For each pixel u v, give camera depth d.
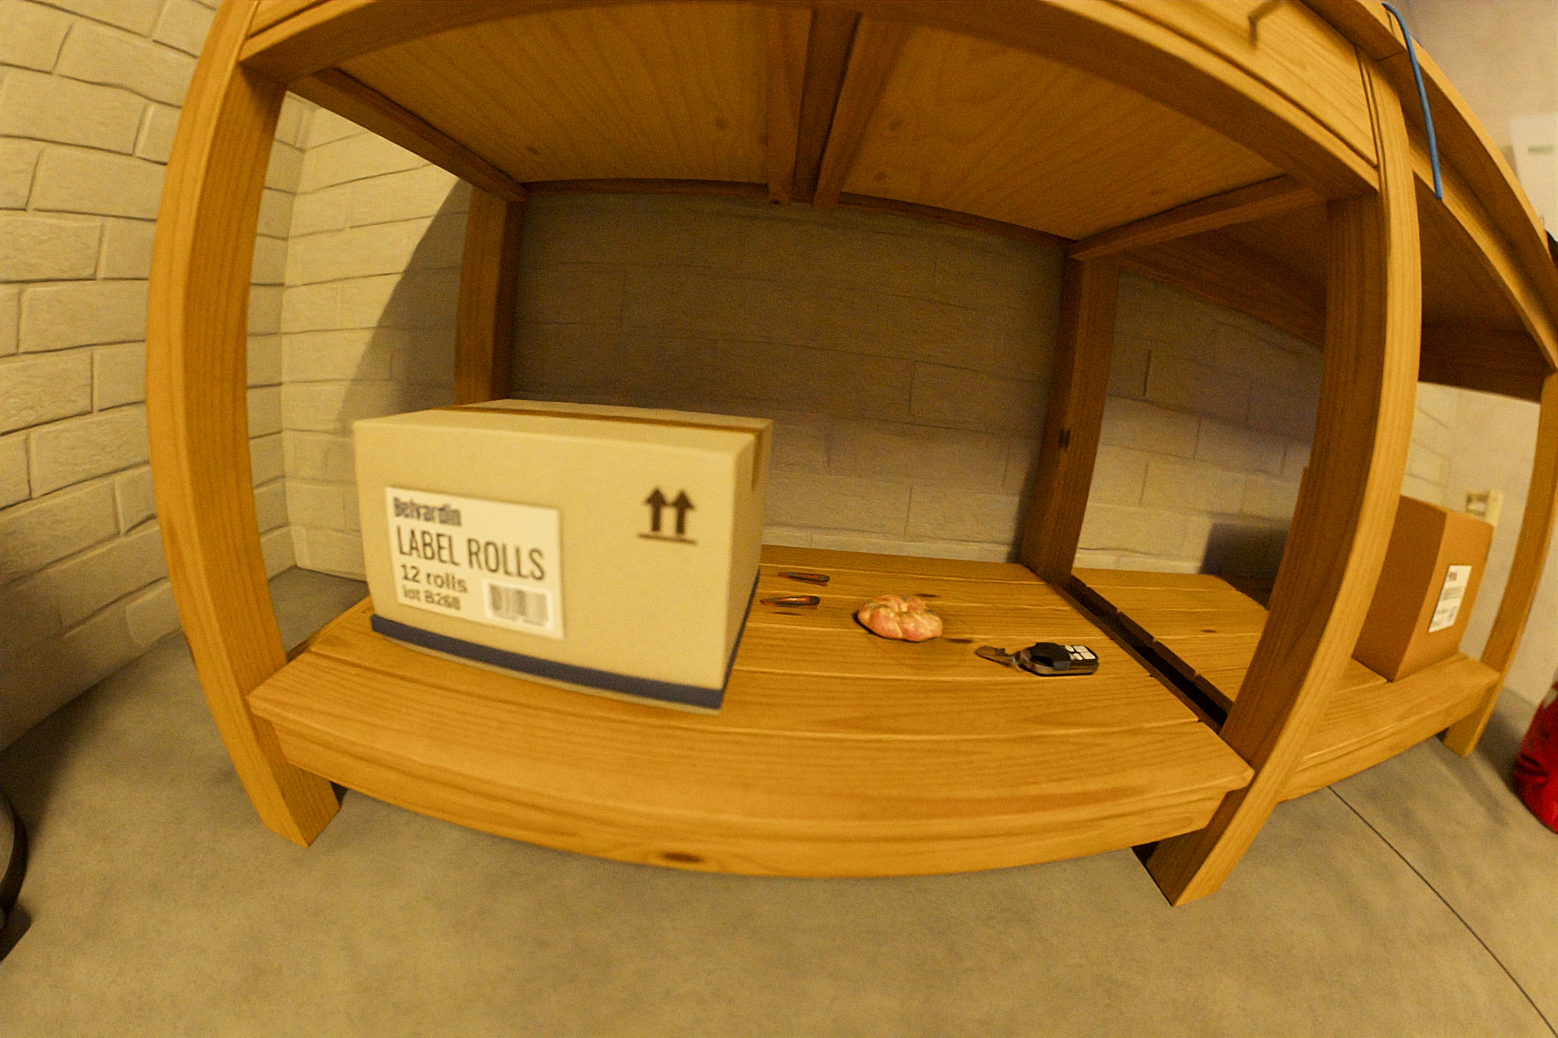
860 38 0.269
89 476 0.350
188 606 0.260
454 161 0.478
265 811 0.316
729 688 0.452
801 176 0.609
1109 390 0.848
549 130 0.468
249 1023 0.135
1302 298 0.734
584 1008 0.279
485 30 0.261
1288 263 0.705
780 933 0.382
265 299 0.697
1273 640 0.347
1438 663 0.458
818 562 0.788
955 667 0.518
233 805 0.326
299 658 0.358
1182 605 0.717
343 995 0.209
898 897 0.427
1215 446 0.873
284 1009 0.167
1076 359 0.745
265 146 0.231
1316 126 0.197
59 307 0.240
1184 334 0.818
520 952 0.315
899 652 0.542
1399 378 0.238
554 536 0.374
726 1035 0.277
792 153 0.492
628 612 0.388
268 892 0.260
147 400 0.218
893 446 0.862
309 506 0.858
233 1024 0.125
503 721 0.359
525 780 0.305
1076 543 0.819
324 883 0.302
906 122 0.425
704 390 0.833
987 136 0.421
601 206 0.756
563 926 0.352
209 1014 0.117
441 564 0.388
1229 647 0.571
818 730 0.405
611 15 0.268
